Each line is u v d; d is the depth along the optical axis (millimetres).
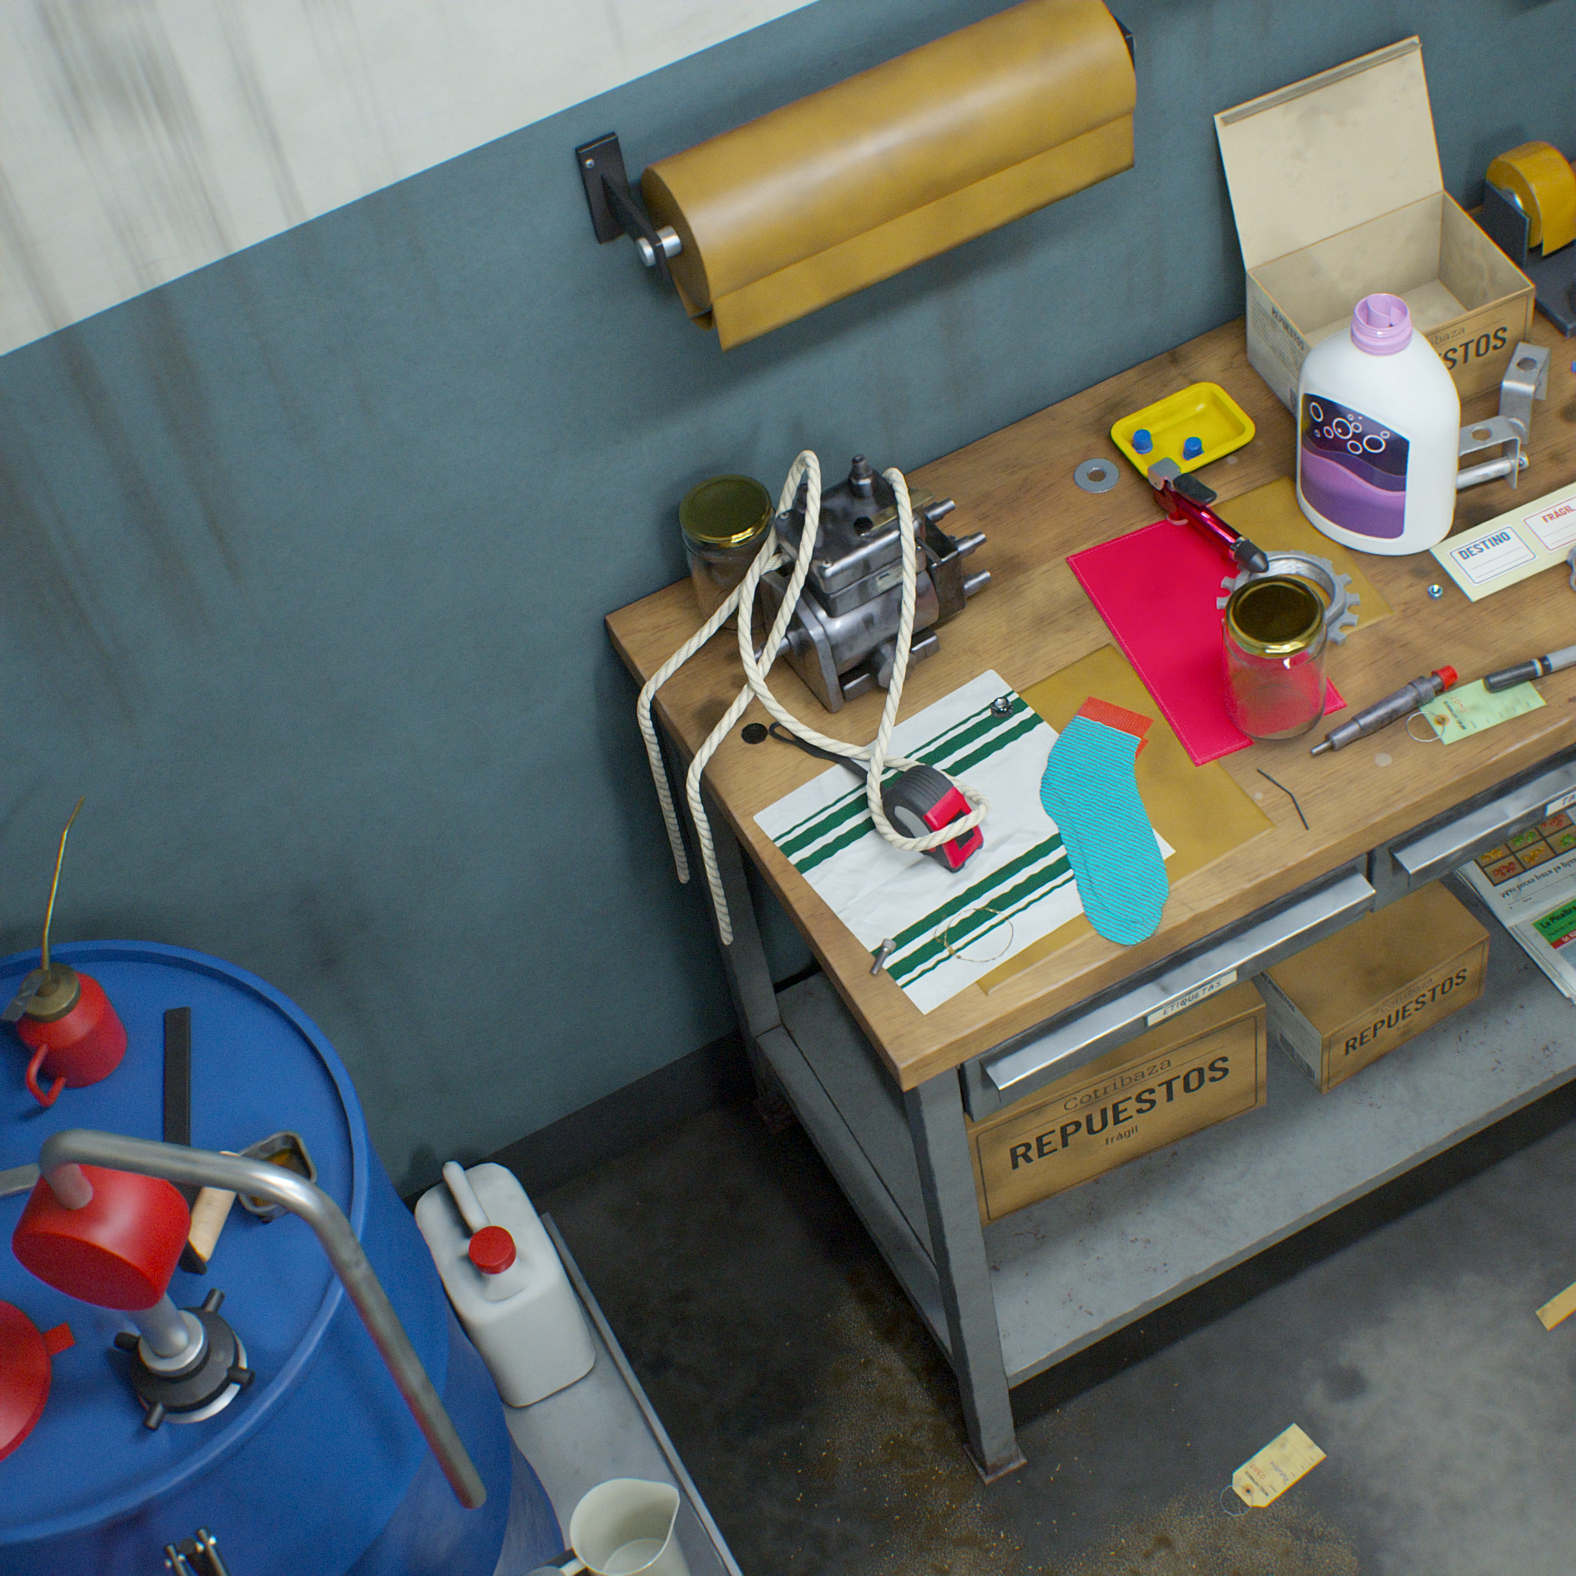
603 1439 3180
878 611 2584
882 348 2678
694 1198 3356
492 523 2598
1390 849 2569
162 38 2100
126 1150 2005
